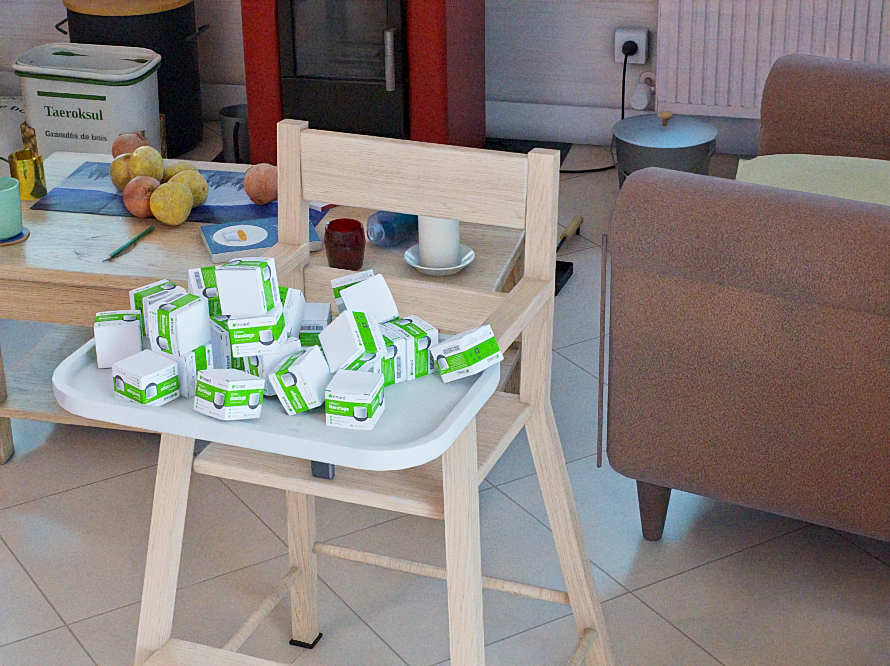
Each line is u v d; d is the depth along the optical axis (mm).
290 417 1932
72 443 3424
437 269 3019
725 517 3144
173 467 2208
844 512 2801
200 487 3268
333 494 2162
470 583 2092
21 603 2940
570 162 4755
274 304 1950
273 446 1878
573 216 4413
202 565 3035
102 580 2998
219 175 3499
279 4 4275
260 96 4398
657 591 2942
